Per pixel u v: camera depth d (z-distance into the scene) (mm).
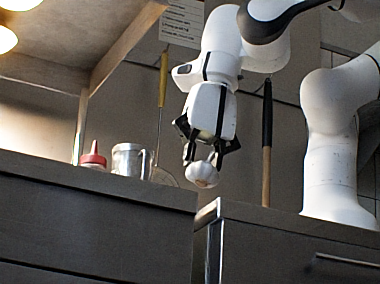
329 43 2966
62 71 2354
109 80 2569
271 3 1802
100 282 1475
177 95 2646
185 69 1880
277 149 2729
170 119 2609
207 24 1919
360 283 1633
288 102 2794
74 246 1478
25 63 2317
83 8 2115
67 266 1461
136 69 2618
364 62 2005
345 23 3028
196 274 1596
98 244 1497
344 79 1952
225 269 1528
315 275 1598
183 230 1572
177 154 2579
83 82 2369
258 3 1802
